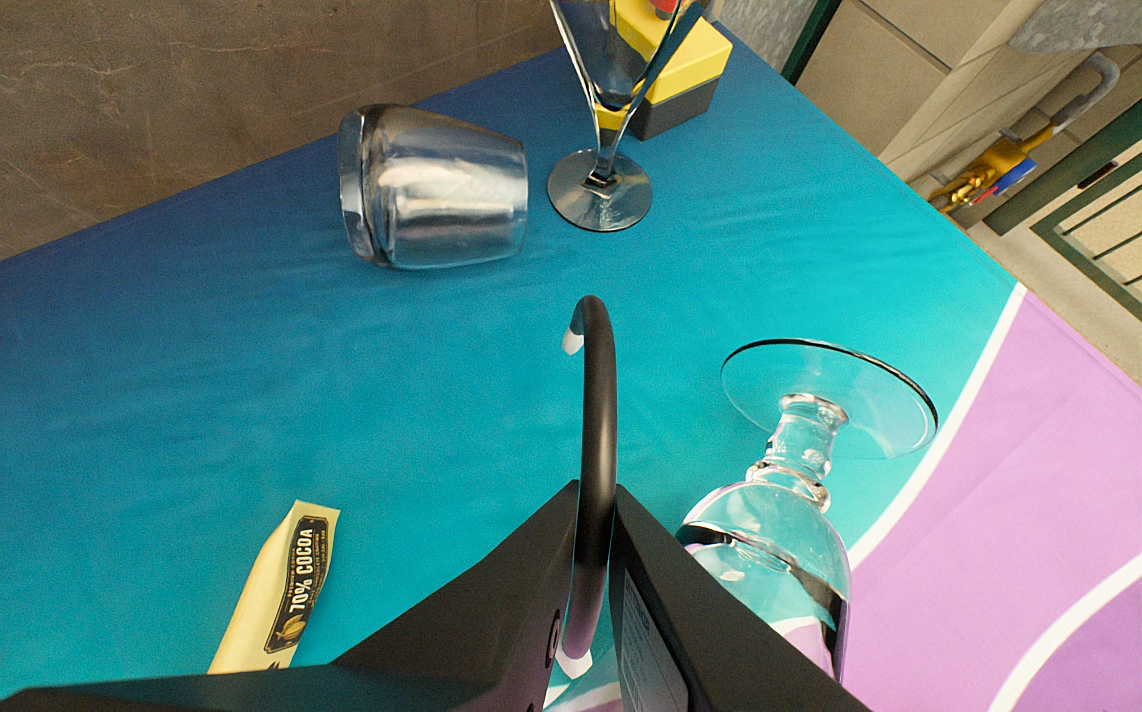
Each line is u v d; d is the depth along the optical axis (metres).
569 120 0.362
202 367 0.267
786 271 0.320
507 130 0.354
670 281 0.311
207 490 0.242
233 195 0.314
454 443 0.260
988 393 0.294
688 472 0.262
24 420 0.249
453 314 0.291
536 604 0.056
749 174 0.353
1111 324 1.424
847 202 0.348
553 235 0.319
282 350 0.274
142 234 0.298
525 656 0.054
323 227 0.309
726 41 0.327
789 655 0.050
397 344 0.280
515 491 0.252
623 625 0.075
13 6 0.209
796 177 0.355
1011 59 0.766
